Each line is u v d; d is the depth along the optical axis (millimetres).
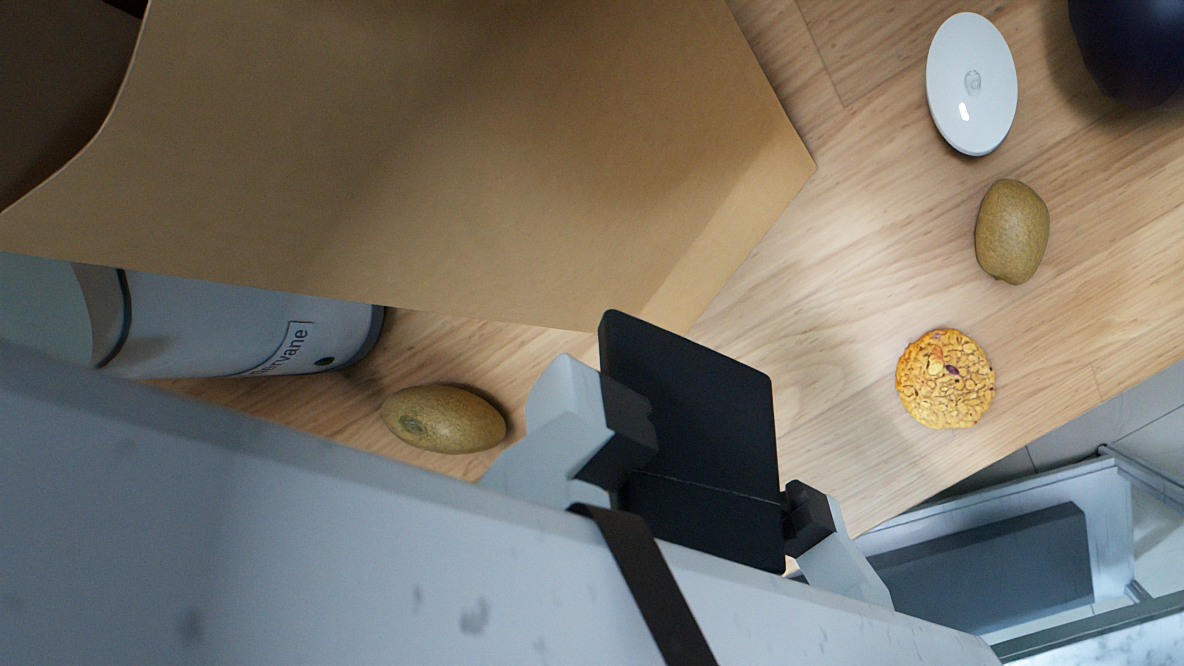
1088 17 218
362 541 51
